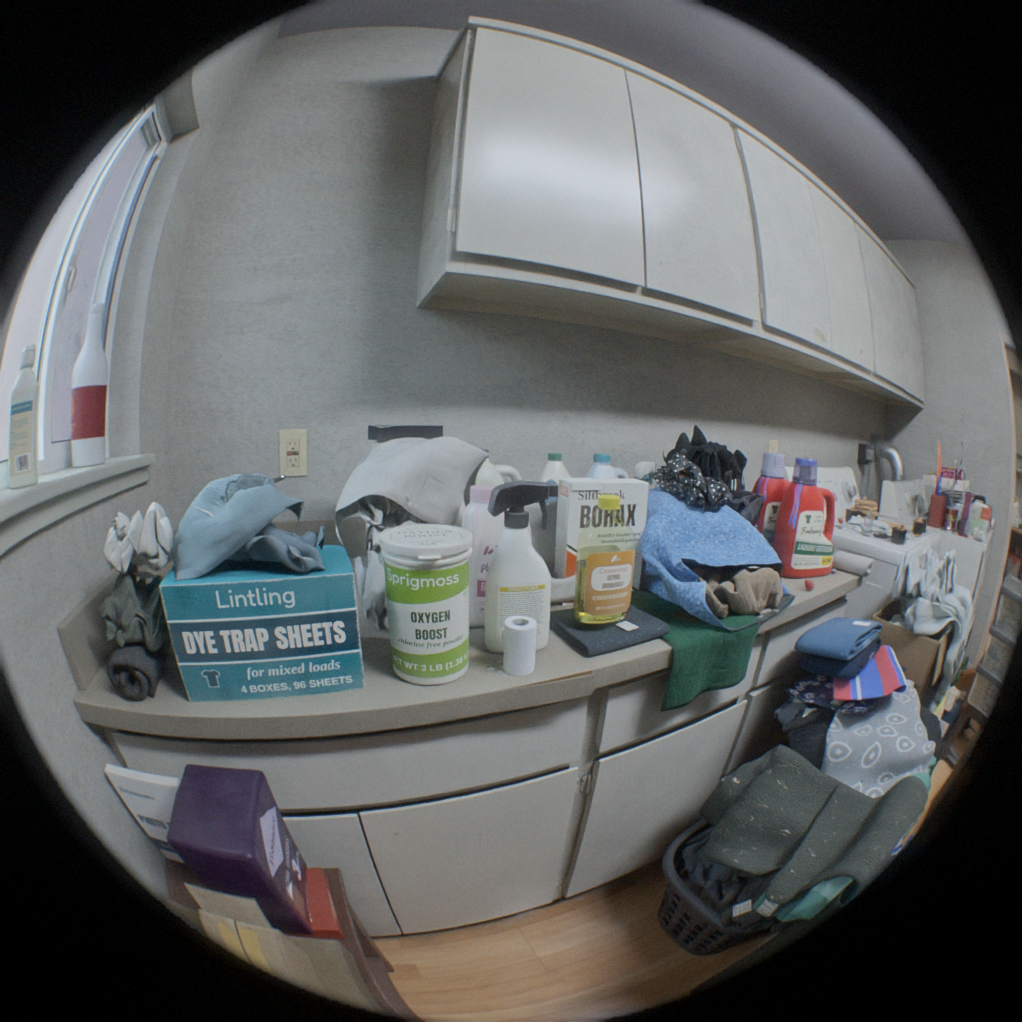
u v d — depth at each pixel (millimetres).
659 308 975
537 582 638
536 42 697
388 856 580
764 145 1022
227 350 910
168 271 745
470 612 726
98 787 290
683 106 879
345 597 512
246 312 910
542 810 676
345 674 525
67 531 418
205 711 427
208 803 325
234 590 451
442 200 810
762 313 1098
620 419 1336
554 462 1130
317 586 495
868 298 1373
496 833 650
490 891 686
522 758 633
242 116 744
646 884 896
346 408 1047
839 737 610
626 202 867
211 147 732
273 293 926
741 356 1487
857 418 1935
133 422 704
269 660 477
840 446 1882
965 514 1162
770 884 410
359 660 531
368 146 920
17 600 242
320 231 935
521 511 631
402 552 521
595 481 820
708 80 1007
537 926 775
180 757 432
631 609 779
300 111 813
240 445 963
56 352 416
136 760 401
